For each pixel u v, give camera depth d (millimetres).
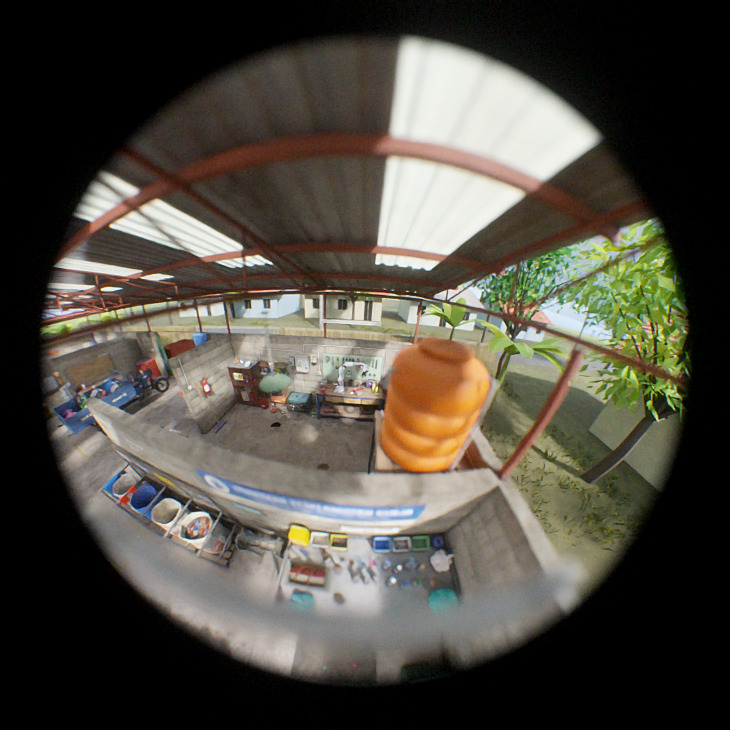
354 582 1043
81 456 1448
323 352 4203
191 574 145
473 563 919
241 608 129
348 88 259
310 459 3169
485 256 1407
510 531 738
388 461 1413
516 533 689
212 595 130
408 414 1150
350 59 174
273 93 251
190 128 279
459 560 1093
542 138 270
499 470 1062
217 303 906
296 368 4252
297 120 360
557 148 283
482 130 332
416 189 743
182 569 145
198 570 156
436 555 1189
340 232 1336
